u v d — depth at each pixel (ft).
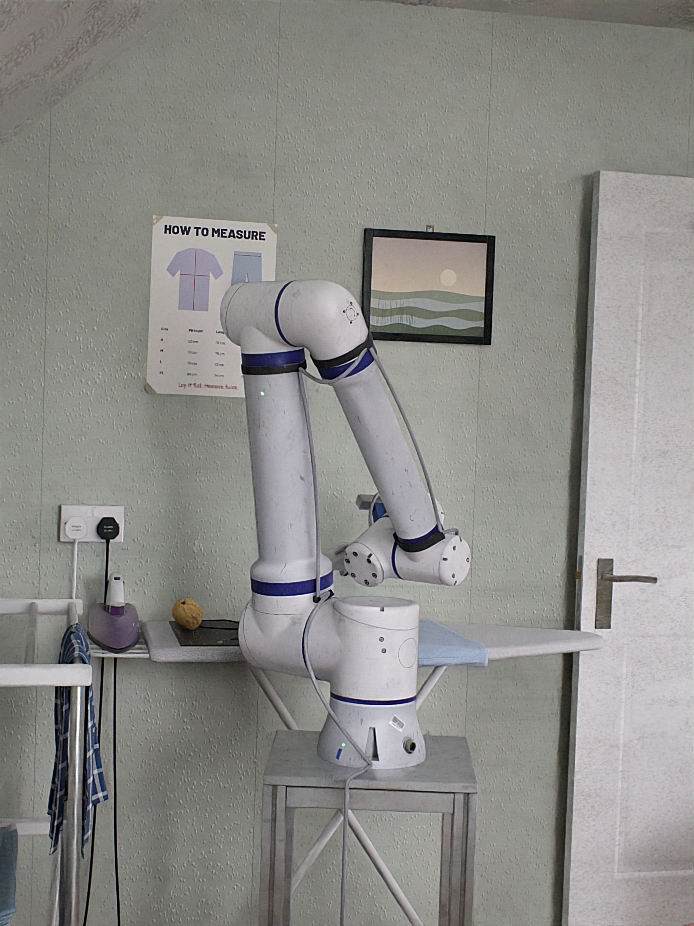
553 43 11.723
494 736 11.941
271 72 11.281
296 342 8.426
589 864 11.705
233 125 11.244
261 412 8.612
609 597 11.597
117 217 11.105
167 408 11.259
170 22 11.106
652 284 11.576
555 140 11.771
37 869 11.250
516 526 11.881
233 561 11.428
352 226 11.474
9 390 11.013
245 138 11.268
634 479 11.639
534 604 11.949
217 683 11.454
